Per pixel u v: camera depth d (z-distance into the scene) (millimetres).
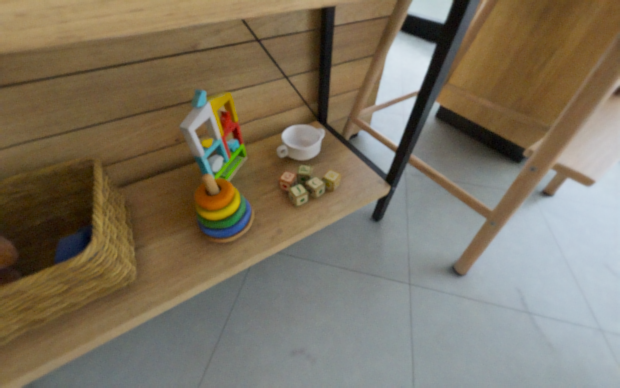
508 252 609
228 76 527
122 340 483
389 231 653
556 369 448
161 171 596
